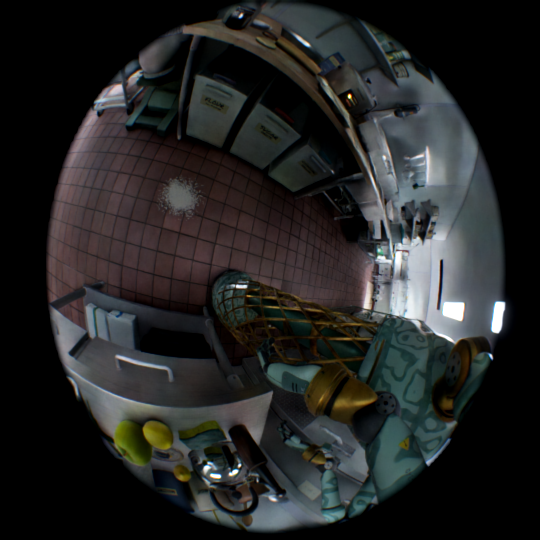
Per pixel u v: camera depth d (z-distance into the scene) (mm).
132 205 521
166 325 558
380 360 194
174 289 793
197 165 808
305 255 1620
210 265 965
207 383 246
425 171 698
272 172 1053
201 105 409
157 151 562
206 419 164
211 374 284
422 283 2848
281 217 1366
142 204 578
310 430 461
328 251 1952
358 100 375
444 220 1001
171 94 344
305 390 130
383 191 1476
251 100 765
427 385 67
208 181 888
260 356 195
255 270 1214
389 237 1623
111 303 320
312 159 780
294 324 540
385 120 567
